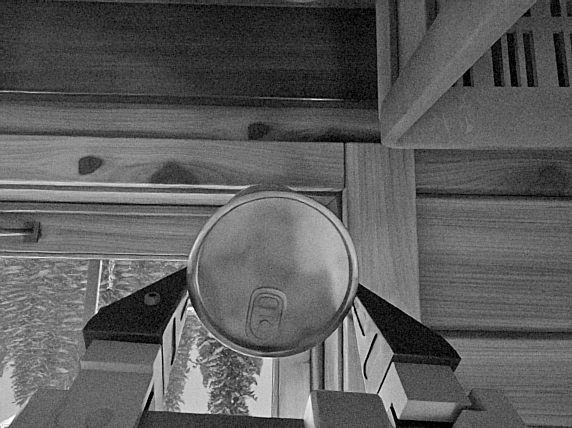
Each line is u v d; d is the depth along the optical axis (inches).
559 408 10.66
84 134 11.87
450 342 10.92
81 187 11.51
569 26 8.25
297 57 11.60
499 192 11.88
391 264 10.51
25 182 10.97
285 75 11.49
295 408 14.18
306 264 5.83
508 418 3.90
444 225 11.54
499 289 11.23
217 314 5.78
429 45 5.09
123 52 11.54
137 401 3.58
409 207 10.80
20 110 11.97
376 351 5.01
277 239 5.74
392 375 4.38
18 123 11.89
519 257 11.40
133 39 11.62
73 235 15.17
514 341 10.96
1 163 10.88
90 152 10.98
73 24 11.68
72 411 3.39
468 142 7.86
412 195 10.86
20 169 10.85
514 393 10.71
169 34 11.67
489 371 10.80
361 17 11.88
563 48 8.22
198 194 11.58
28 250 15.04
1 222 15.22
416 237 10.66
